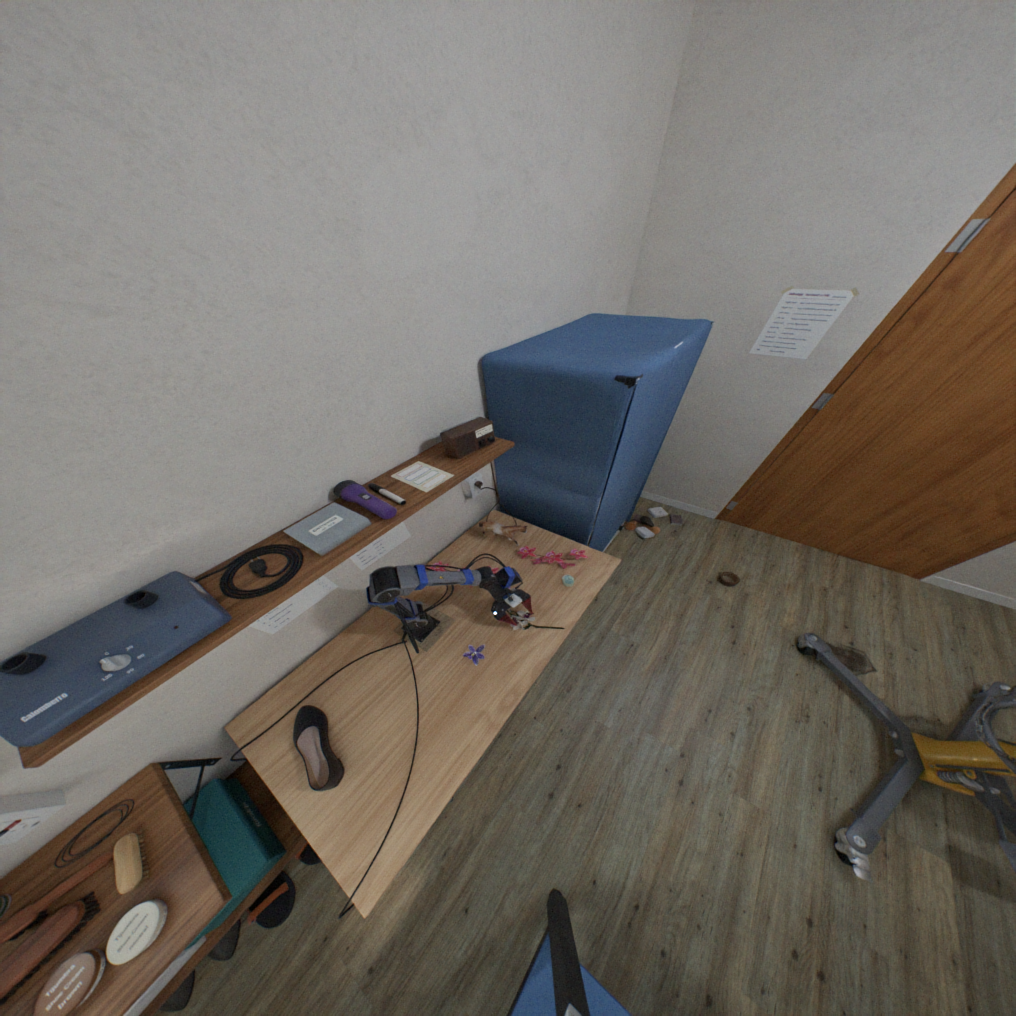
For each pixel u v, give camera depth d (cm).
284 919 102.5
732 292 136.5
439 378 90.5
